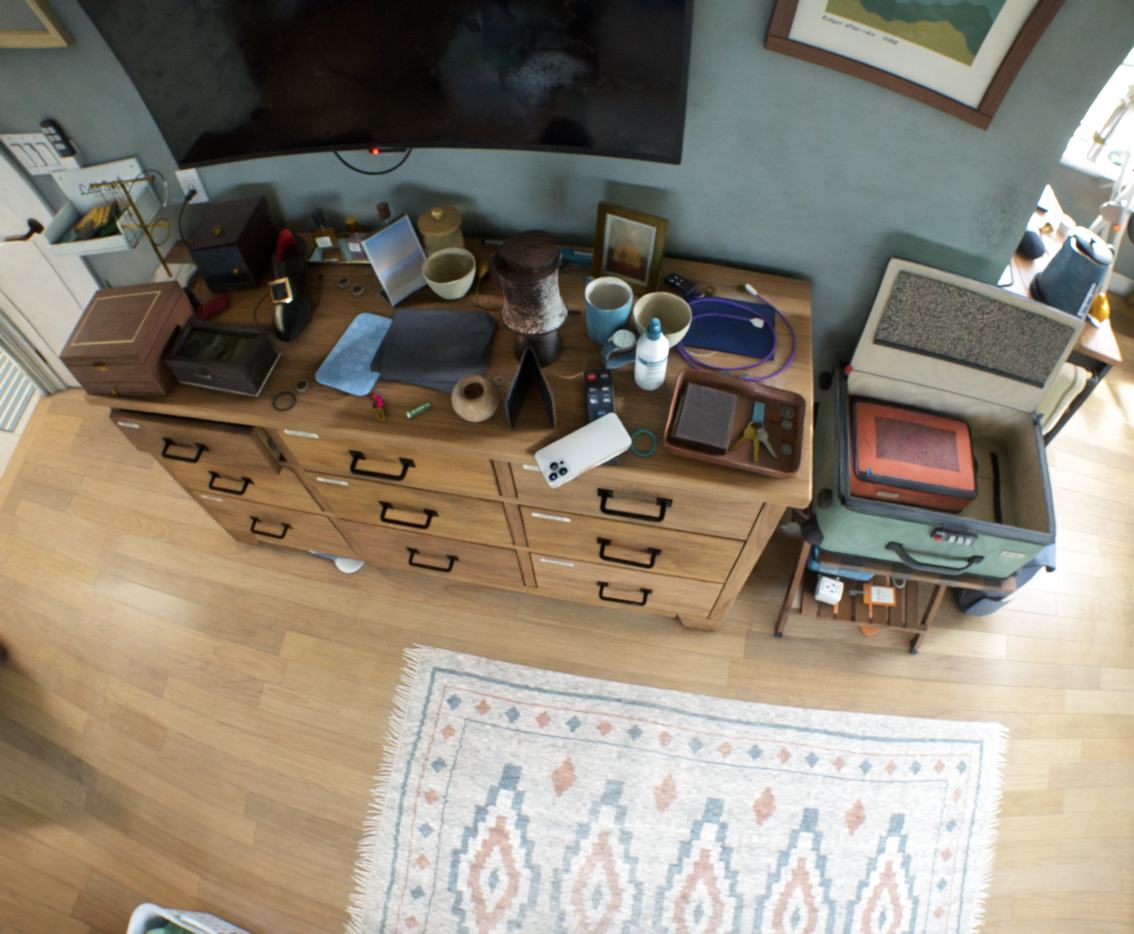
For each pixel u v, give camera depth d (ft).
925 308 3.718
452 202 4.236
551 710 5.753
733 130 3.368
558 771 5.516
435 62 2.667
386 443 3.779
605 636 6.060
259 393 3.834
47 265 5.136
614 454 3.492
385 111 2.987
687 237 4.190
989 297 3.511
